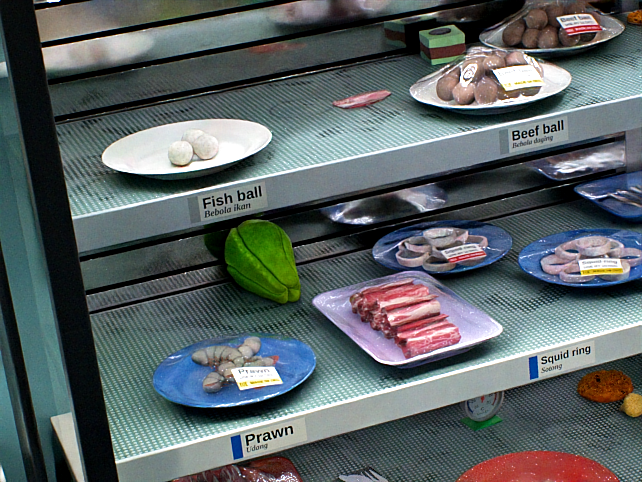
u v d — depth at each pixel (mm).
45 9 1823
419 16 1995
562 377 2239
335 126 1729
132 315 1943
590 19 1899
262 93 1900
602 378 2174
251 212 1568
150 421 1658
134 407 1694
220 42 1912
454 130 1666
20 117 1201
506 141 1645
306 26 1945
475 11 2021
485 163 2100
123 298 1977
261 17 1920
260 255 1917
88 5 1840
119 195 1579
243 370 1658
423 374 1692
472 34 2030
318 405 1649
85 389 1294
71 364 1282
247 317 1897
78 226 1508
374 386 1677
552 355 1707
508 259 1981
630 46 1919
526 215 2126
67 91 1864
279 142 1695
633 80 1772
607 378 2171
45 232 1237
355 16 1964
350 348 1777
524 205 2144
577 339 1716
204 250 1995
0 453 2150
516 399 2189
